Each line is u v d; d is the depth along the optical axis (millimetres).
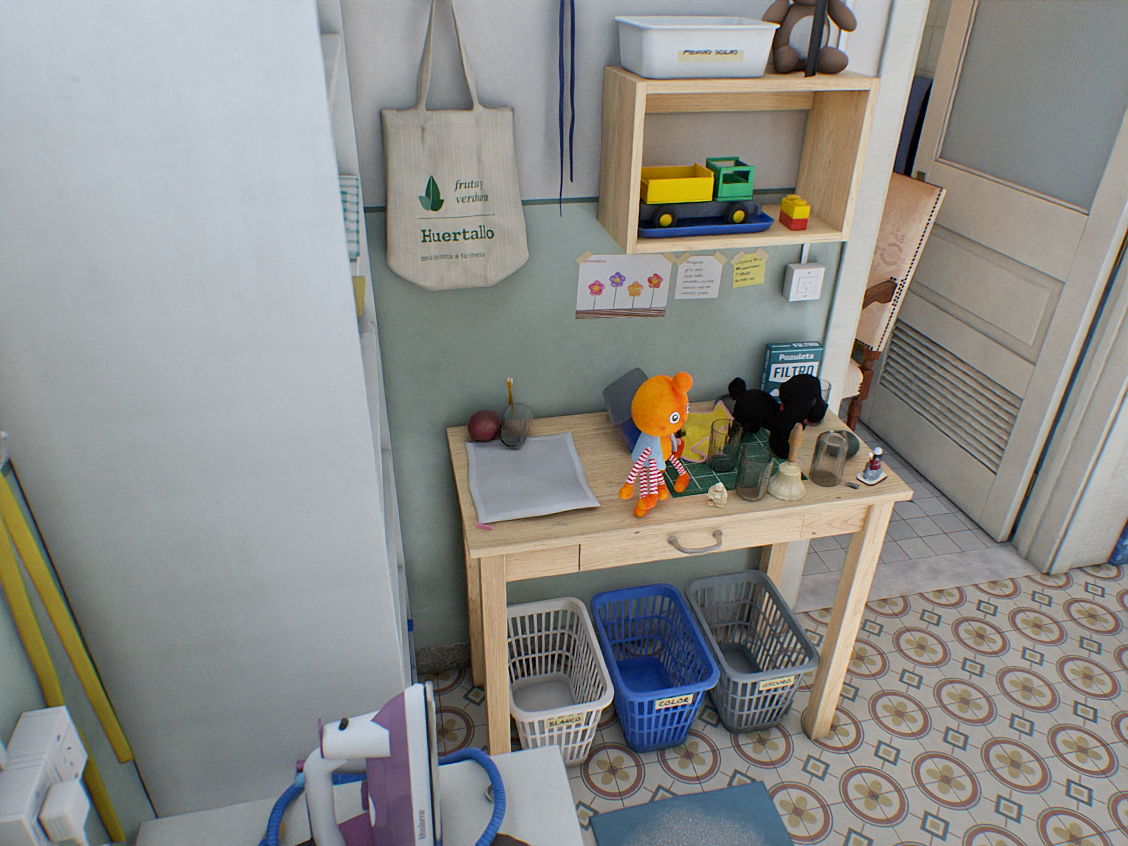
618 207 1505
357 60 1409
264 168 697
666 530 1538
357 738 844
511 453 1731
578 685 2088
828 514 1667
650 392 1483
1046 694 2193
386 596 974
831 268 1847
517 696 2151
